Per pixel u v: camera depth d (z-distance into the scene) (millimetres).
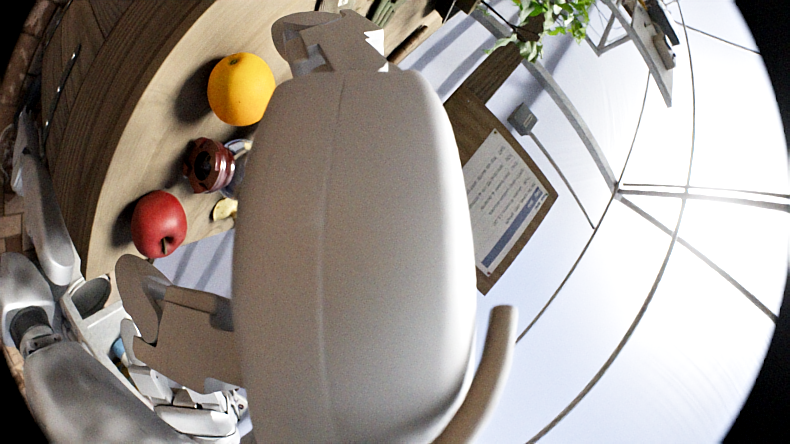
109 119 102
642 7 376
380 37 55
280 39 77
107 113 101
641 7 394
